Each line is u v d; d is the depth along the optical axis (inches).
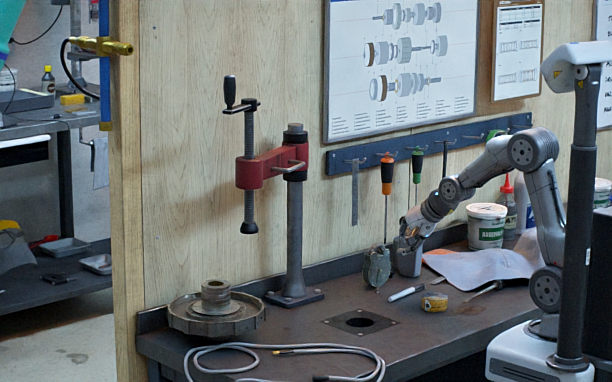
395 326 106.34
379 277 116.36
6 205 221.25
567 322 94.92
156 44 100.05
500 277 116.02
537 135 100.82
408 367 99.63
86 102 205.14
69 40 100.69
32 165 223.60
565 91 93.21
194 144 104.82
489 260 121.48
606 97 146.71
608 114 147.70
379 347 101.53
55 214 229.15
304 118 113.18
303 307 110.87
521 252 125.29
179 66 102.12
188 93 103.33
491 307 111.15
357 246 121.42
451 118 126.76
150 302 104.69
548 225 101.32
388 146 120.74
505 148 102.95
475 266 121.31
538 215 101.91
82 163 231.29
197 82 103.77
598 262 95.62
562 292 94.93
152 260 104.01
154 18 99.39
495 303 112.21
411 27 120.19
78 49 211.26
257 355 98.81
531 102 137.04
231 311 101.83
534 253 122.48
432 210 109.74
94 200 234.81
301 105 112.62
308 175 114.92
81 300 215.01
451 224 131.05
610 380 96.00
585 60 89.16
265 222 112.25
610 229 94.36
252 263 112.09
